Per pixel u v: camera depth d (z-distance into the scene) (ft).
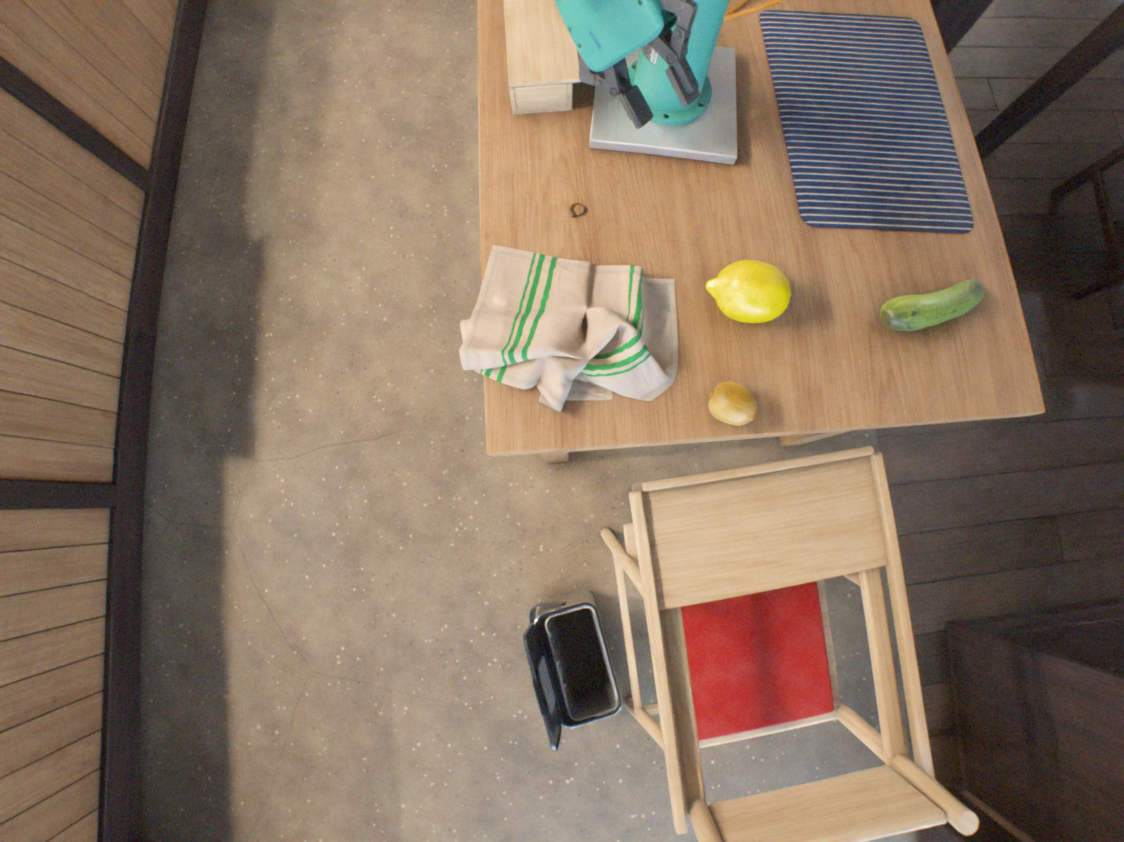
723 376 2.043
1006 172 4.841
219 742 3.946
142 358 4.381
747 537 2.216
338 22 5.211
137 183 4.358
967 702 3.794
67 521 3.559
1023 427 4.368
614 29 1.443
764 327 2.078
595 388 2.034
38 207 3.437
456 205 4.768
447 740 3.962
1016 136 4.922
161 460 4.371
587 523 4.263
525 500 4.298
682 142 2.163
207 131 4.981
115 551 3.926
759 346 2.064
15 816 2.981
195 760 3.918
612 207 2.174
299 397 4.461
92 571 3.735
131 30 4.303
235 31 5.220
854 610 4.111
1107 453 4.317
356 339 4.548
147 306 4.460
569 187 2.192
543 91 2.129
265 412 4.441
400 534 4.255
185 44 4.952
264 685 4.033
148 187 4.470
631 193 2.185
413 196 4.791
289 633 4.111
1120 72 5.081
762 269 1.881
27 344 3.331
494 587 4.178
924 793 1.852
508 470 4.341
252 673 4.050
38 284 3.426
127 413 4.172
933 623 4.078
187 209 4.816
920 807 1.768
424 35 5.153
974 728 3.713
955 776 3.850
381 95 5.014
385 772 3.913
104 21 4.016
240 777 3.896
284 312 4.602
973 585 4.128
